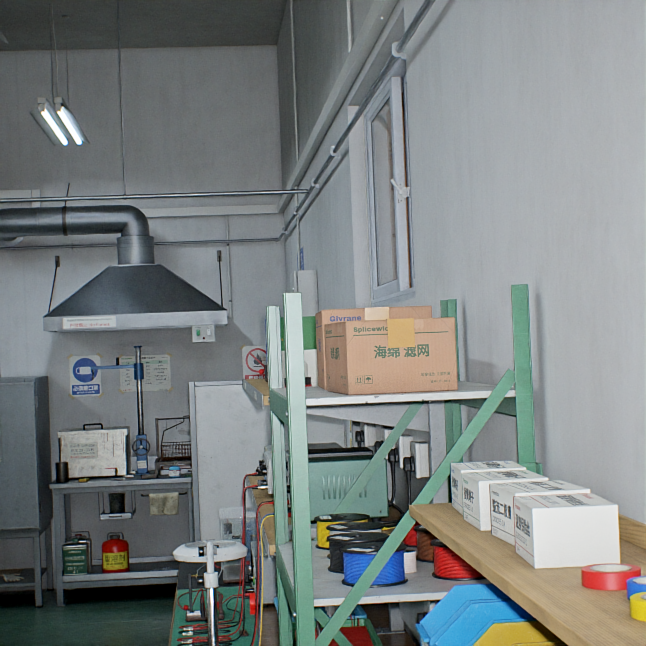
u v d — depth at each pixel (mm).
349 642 2966
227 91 9605
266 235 9609
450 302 2968
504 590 1506
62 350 9479
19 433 8678
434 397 2297
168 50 9577
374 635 3613
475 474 1978
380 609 4292
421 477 3427
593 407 2009
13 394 8679
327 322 2659
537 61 2261
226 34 9256
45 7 8350
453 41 2994
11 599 9091
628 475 1852
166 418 9471
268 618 4221
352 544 2465
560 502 1603
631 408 1828
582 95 2003
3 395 8674
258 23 8980
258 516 3645
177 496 8778
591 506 1559
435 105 3253
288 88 8555
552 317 2228
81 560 8892
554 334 2219
